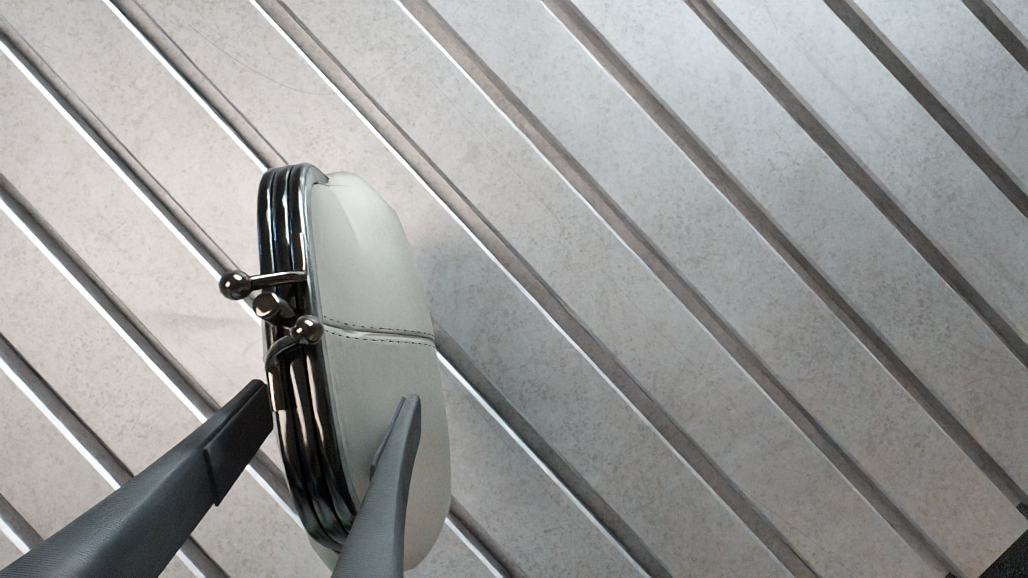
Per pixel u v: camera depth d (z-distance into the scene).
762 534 0.261
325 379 0.110
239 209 0.247
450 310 0.248
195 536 0.244
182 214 0.258
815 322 0.251
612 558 0.247
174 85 0.247
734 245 0.251
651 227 0.250
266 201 0.121
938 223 0.253
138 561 0.092
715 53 0.252
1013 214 0.253
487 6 0.250
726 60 0.252
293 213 0.120
